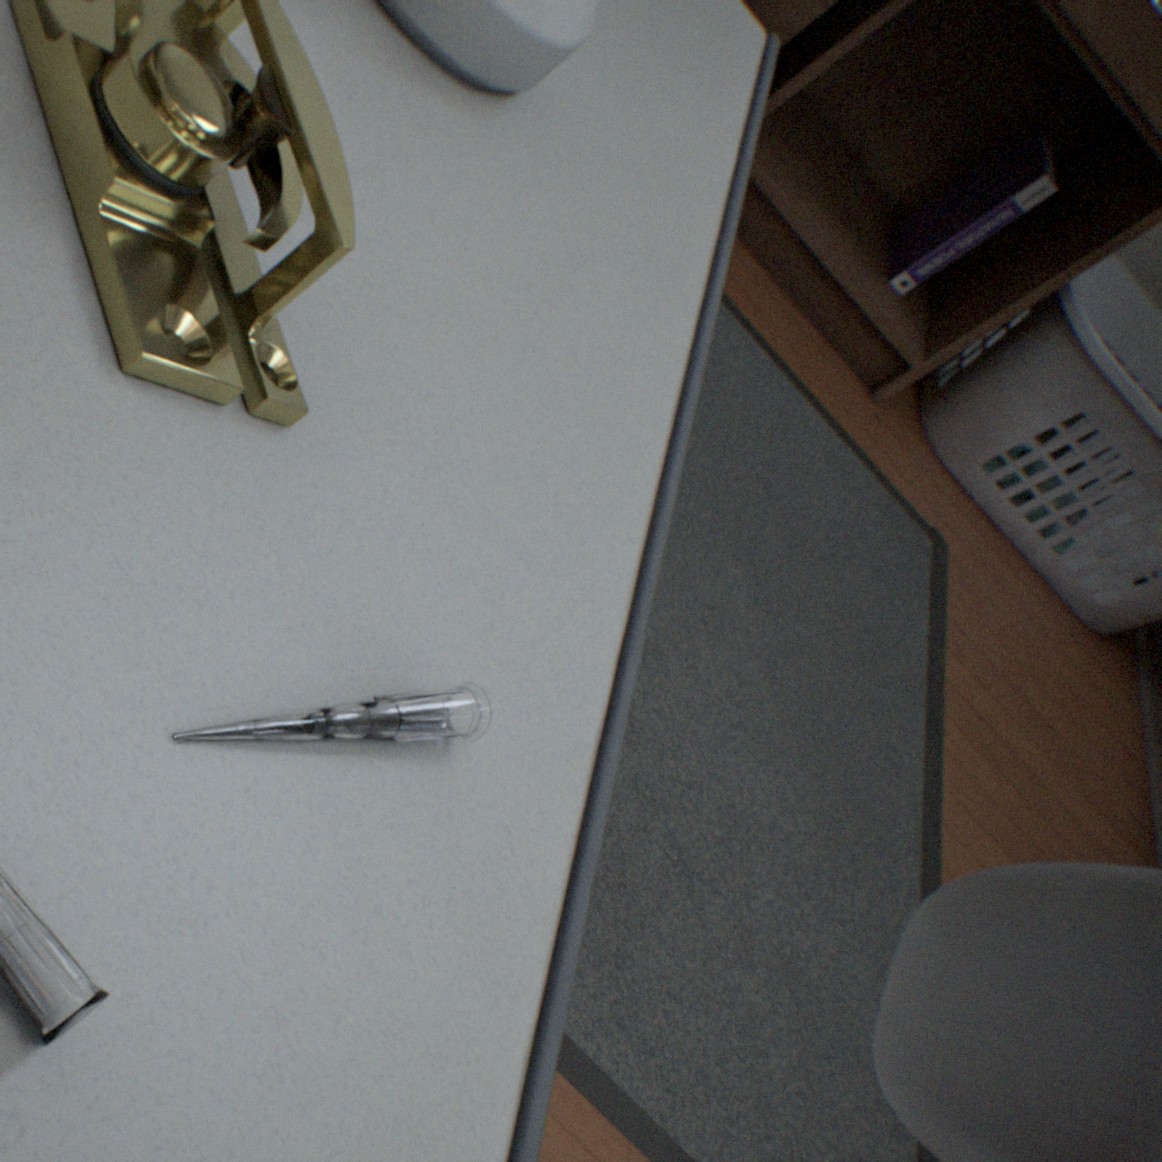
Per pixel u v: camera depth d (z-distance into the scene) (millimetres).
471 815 268
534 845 275
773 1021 2042
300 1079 221
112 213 268
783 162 3049
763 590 2521
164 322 268
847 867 2316
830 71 3231
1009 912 130
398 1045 235
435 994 244
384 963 240
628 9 459
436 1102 235
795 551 2644
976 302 3078
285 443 280
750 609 2469
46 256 261
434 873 256
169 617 243
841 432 2960
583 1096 1769
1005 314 2997
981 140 3234
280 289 275
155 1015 210
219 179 292
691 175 439
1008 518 3213
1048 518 3191
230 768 238
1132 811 3026
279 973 227
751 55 505
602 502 338
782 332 2998
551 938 268
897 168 3286
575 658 307
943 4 3143
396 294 322
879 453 3035
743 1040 1986
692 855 2091
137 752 228
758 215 3029
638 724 2145
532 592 308
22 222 261
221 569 255
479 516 307
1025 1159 124
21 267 256
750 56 504
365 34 359
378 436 298
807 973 2136
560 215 381
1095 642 3281
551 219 378
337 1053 227
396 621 278
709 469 2582
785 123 3140
